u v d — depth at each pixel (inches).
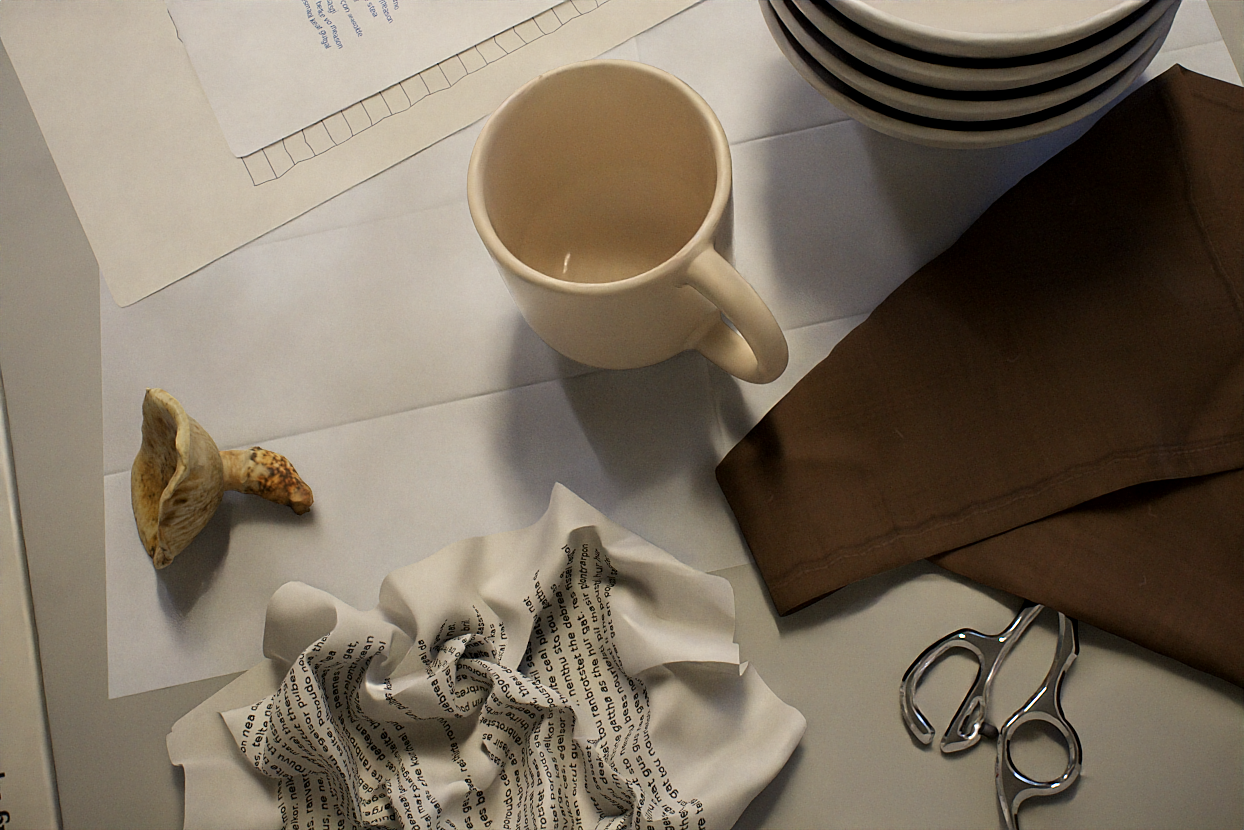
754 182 21.18
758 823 17.48
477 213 17.33
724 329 19.10
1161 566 18.10
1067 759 17.46
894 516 18.62
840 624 18.39
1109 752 17.45
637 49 22.35
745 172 21.26
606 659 18.36
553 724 17.52
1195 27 21.60
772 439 18.99
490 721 17.70
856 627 18.35
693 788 17.24
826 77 20.01
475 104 22.17
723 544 18.95
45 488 20.17
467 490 19.58
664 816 16.49
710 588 18.19
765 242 20.75
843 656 18.22
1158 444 18.43
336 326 20.81
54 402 20.72
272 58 22.82
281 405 20.37
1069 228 19.92
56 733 18.72
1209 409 18.90
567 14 22.72
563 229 20.62
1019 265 19.63
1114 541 18.18
